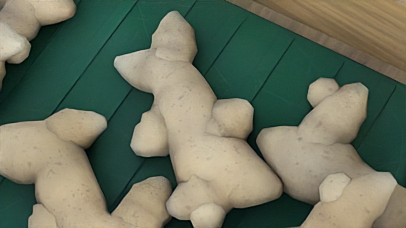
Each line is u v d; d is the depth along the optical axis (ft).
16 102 1.662
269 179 1.430
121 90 1.628
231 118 1.480
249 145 1.473
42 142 1.518
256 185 1.425
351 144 1.503
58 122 1.537
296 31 1.636
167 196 1.472
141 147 1.516
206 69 1.615
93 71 1.661
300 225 1.457
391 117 1.515
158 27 1.613
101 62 1.666
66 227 1.452
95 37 1.688
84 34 1.700
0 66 1.600
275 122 1.550
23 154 1.513
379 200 1.304
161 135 1.507
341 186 1.313
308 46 1.603
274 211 1.480
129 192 1.479
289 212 1.474
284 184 1.438
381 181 1.306
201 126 1.483
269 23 1.638
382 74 1.555
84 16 1.719
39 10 1.664
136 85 1.585
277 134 1.461
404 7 1.393
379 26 1.486
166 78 1.539
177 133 1.490
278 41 1.614
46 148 1.513
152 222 1.450
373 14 1.466
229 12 1.664
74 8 1.673
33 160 1.510
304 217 1.462
